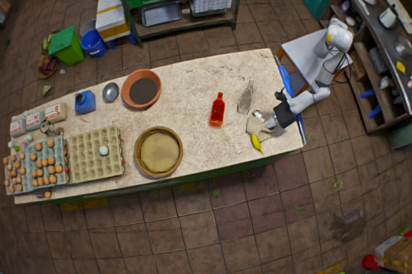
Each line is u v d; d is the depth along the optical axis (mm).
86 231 1869
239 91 1271
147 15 2128
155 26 2093
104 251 1832
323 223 1887
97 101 1264
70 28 1884
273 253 1839
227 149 1204
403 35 1417
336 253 1816
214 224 1902
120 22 1793
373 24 1460
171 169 1107
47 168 1037
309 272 1785
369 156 2017
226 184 1973
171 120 1236
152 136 1186
